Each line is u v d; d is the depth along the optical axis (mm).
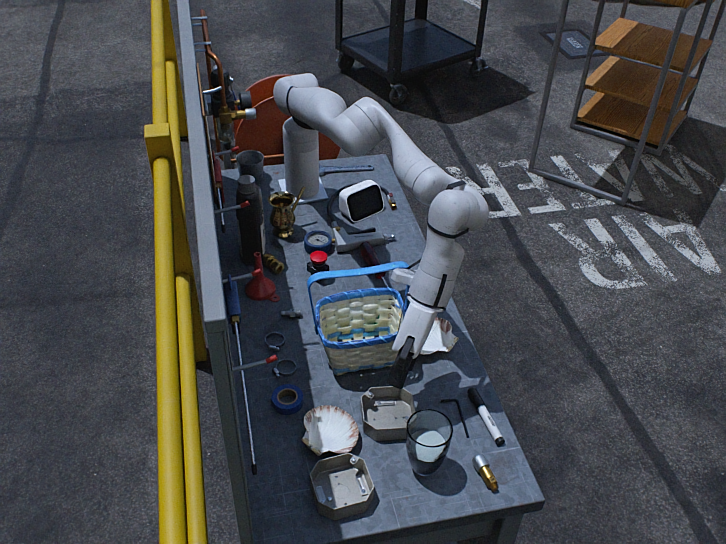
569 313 2916
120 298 2920
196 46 4718
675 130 3954
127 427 2448
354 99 4227
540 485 2317
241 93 1756
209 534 2164
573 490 2306
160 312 1615
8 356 2673
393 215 1943
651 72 4002
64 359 2669
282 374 1506
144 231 3250
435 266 1276
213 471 2327
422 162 1316
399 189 2035
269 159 2267
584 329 2850
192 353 2123
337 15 4250
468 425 1428
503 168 3709
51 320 2818
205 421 2474
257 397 1468
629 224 3375
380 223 1915
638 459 2400
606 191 3575
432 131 3972
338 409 1420
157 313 1620
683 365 2719
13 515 2195
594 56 4744
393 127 1390
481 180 3622
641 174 3698
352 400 1468
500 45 4842
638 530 2207
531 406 2556
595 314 2915
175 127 3078
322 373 1520
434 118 4081
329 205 1952
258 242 1733
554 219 3391
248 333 1602
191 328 2201
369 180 1939
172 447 1346
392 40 3913
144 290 2959
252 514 1272
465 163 3736
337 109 1562
